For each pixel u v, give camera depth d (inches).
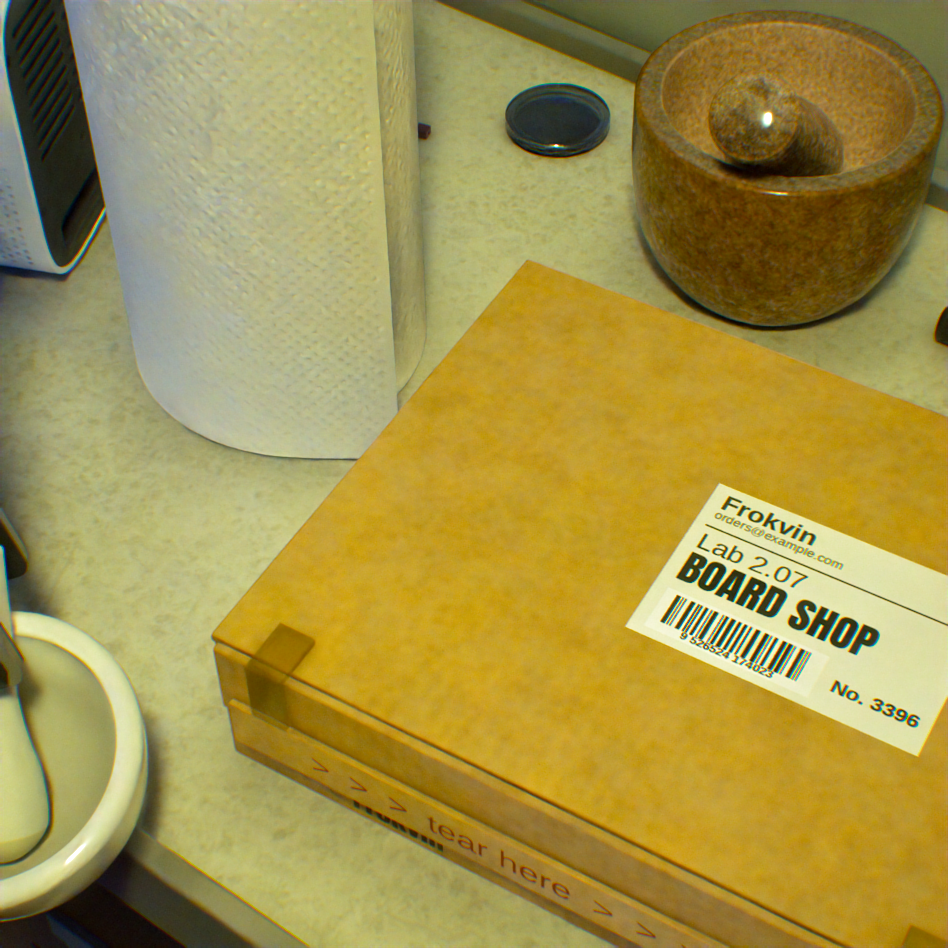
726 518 26.15
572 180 35.62
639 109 30.78
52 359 32.44
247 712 25.16
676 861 22.48
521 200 35.23
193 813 26.19
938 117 30.51
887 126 32.28
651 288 33.51
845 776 23.26
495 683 24.28
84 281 33.81
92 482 30.47
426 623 24.97
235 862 25.65
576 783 23.23
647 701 24.06
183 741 27.01
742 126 28.19
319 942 24.82
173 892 24.89
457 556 25.75
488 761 23.47
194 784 26.51
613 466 26.86
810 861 22.45
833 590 25.25
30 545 29.57
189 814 26.18
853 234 30.01
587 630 24.86
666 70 31.49
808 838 22.67
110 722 24.14
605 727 23.80
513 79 37.83
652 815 22.91
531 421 27.49
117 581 29.05
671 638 24.73
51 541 29.62
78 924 42.38
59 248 32.96
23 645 24.32
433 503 26.42
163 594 28.87
